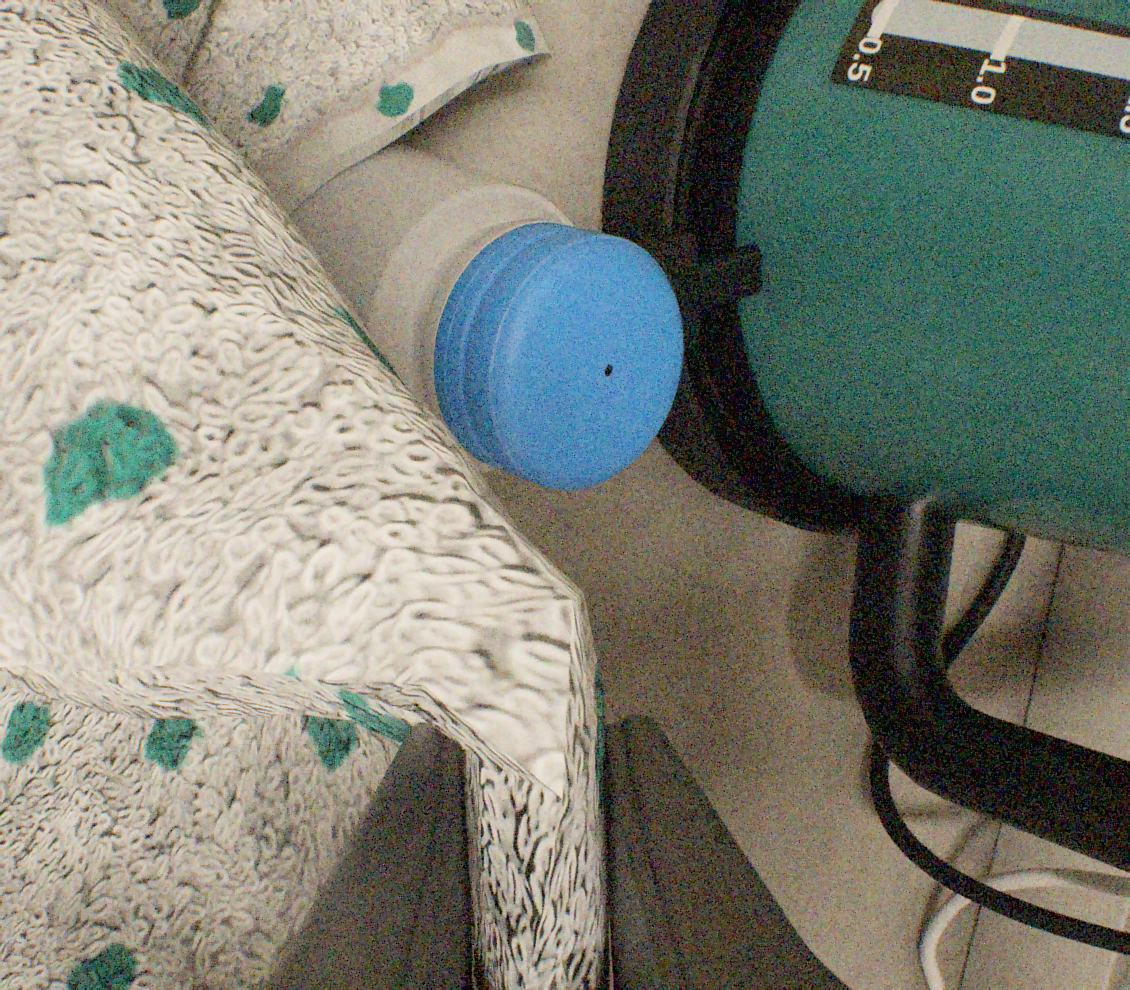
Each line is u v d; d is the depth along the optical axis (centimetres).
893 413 35.7
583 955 8.8
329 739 11.7
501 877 8.5
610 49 37.2
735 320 37.5
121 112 10.8
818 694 48.9
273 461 9.1
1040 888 57.4
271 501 8.9
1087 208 30.7
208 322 9.8
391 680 8.3
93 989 12.6
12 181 10.4
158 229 10.2
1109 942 42.2
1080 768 34.9
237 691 10.5
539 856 8.1
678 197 37.3
